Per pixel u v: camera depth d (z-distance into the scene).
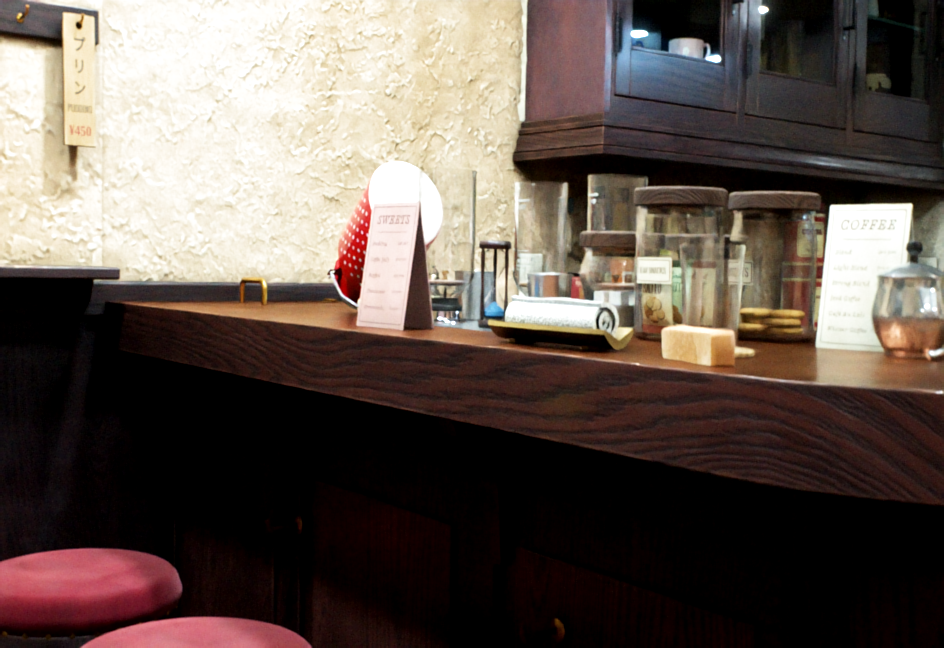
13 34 2.000
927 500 0.860
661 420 1.010
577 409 1.096
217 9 2.238
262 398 1.888
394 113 2.495
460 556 1.483
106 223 2.123
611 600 1.253
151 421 2.183
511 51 2.681
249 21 2.278
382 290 1.485
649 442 1.022
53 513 2.079
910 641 1.039
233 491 1.996
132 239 2.153
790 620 1.059
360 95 2.440
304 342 1.517
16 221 2.022
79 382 2.096
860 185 3.539
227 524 2.017
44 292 2.038
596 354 1.126
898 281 1.182
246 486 1.955
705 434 0.970
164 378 2.195
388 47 2.478
